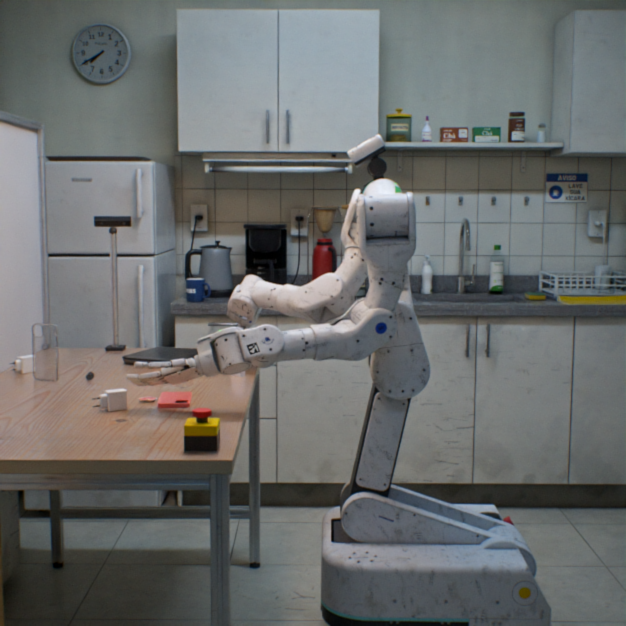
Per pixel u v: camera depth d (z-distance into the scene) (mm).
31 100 4252
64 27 4211
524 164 4267
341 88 3907
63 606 3025
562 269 4332
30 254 3102
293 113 3921
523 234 4312
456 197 4292
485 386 3893
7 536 3106
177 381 2304
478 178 4281
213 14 3872
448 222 4307
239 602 3060
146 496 3833
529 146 4032
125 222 3186
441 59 4221
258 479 3302
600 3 4187
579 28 3872
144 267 3715
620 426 3911
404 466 3937
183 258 4333
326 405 3906
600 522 3836
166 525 3784
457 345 3872
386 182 2365
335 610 2441
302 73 3900
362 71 3898
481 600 2391
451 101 4244
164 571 3314
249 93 3911
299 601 3069
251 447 3287
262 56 3892
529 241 4316
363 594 2397
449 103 4245
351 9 4195
